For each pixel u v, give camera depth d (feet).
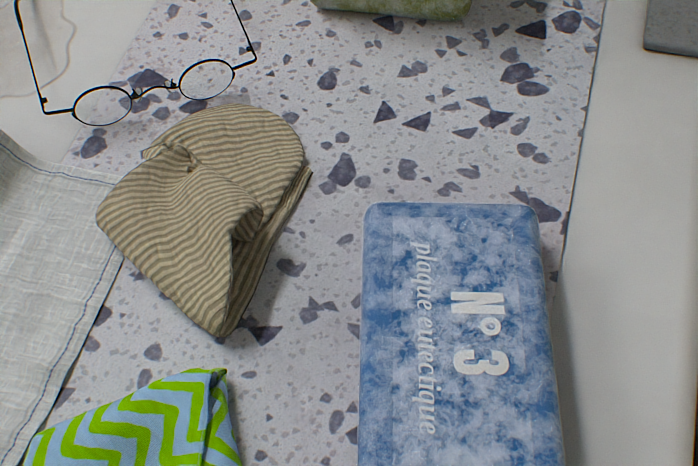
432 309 1.537
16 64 2.036
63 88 1.993
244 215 1.680
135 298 1.676
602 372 1.591
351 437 1.518
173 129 1.856
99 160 1.867
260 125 1.883
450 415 1.426
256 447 1.509
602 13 2.113
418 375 1.466
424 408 1.433
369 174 1.842
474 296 1.551
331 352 1.610
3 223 1.769
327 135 1.902
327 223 1.772
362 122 1.923
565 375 1.588
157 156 1.755
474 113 1.936
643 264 1.721
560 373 1.591
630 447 1.512
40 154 1.885
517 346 1.496
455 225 1.637
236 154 1.831
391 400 1.443
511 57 2.032
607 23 2.103
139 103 1.958
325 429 1.526
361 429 1.431
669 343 1.624
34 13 2.133
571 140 1.891
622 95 1.972
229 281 1.567
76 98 1.976
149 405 1.478
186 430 1.467
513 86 1.981
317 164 1.857
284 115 1.936
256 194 1.772
